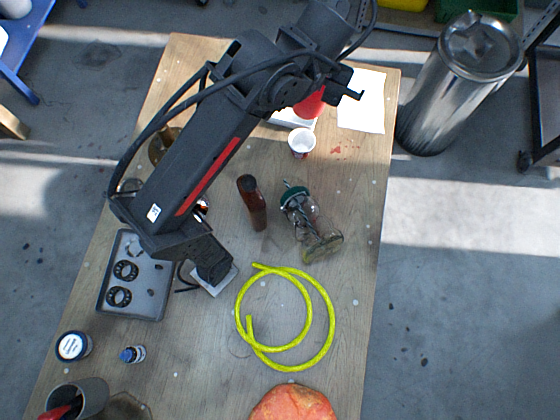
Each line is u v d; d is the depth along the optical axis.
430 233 1.747
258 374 0.814
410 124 1.731
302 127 0.993
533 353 1.572
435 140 1.725
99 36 2.138
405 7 2.046
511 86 2.022
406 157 1.879
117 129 1.934
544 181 1.835
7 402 1.511
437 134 1.677
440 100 1.490
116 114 1.964
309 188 0.960
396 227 1.757
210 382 0.809
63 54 2.095
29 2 1.905
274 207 0.943
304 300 0.866
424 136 1.721
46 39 2.131
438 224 1.762
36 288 1.663
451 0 2.089
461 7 1.921
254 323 0.849
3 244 1.730
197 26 2.162
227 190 0.958
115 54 2.095
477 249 1.721
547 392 1.523
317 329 0.845
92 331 0.844
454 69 1.339
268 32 2.147
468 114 1.532
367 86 1.064
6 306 1.637
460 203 1.797
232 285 0.878
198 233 0.502
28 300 1.646
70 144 1.905
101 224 0.928
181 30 2.152
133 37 2.135
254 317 0.854
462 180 1.837
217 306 0.862
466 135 1.921
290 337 0.839
